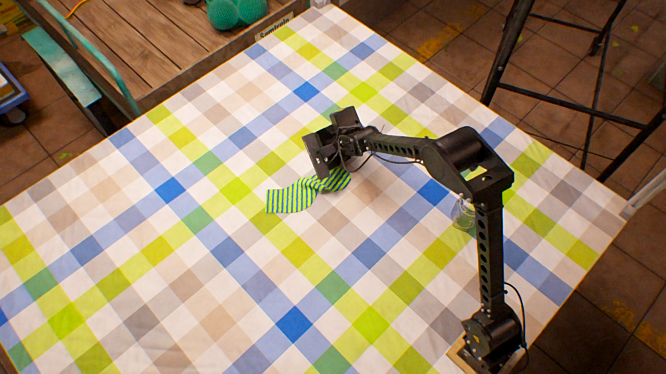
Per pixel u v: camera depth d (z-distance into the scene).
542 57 2.553
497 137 1.385
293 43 1.596
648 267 1.931
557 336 1.791
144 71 1.839
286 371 1.055
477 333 0.918
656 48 2.581
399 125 1.411
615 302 1.857
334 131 1.243
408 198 1.281
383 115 1.431
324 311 1.124
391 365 1.059
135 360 1.070
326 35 1.615
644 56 2.550
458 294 1.142
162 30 1.959
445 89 1.483
